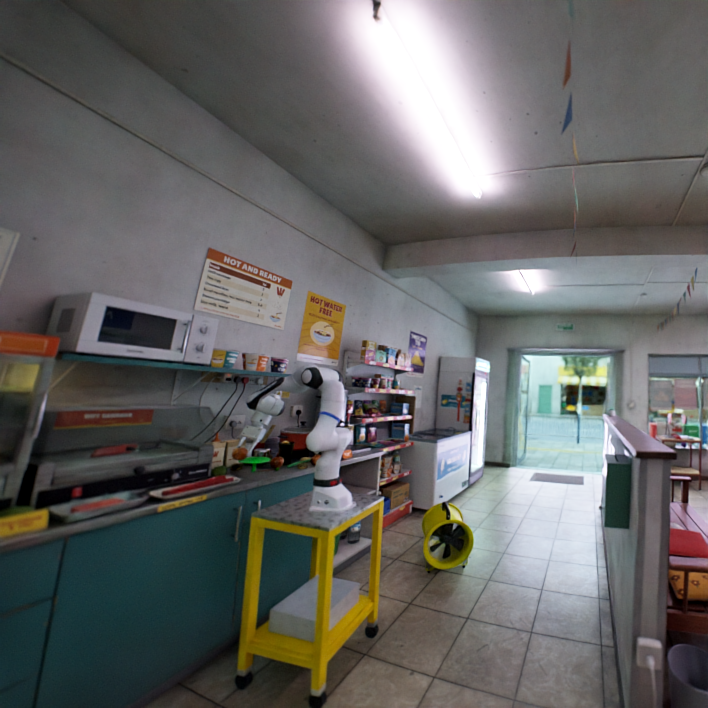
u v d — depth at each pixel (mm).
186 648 1027
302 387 1449
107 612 834
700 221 2430
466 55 1239
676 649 1133
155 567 960
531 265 2915
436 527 2017
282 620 1129
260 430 1448
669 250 2508
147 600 931
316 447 1269
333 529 1136
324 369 1431
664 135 1616
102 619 823
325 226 2359
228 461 1477
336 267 2503
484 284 4292
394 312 3367
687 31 1089
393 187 2191
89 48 1053
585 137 1681
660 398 5200
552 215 2529
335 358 2522
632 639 988
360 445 2521
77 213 1064
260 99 1428
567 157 1852
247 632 1071
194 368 1264
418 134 1694
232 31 1110
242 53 1198
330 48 1197
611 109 1482
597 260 2722
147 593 933
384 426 3136
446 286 4419
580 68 1279
